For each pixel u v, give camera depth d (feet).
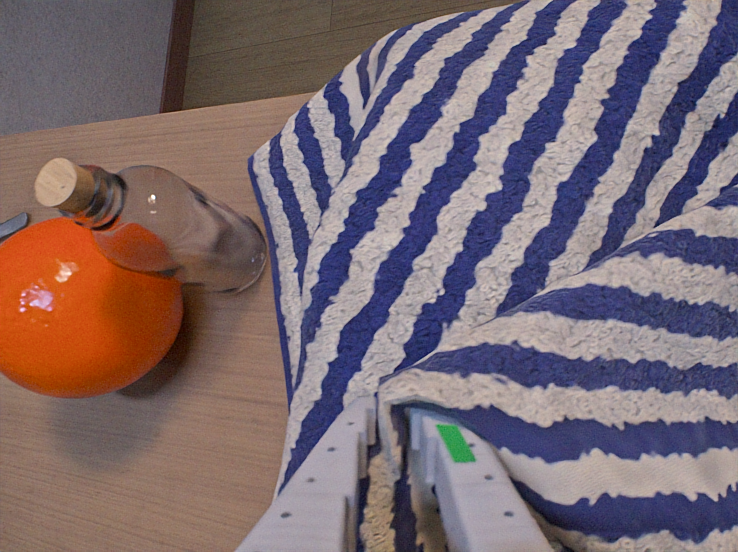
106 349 0.685
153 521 0.834
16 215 1.079
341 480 0.353
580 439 0.412
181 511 0.816
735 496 0.455
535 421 0.407
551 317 0.435
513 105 0.543
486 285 0.517
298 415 0.576
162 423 0.855
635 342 0.449
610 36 0.548
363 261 0.541
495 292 0.516
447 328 0.519
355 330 0.539
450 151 0.539
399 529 0.485
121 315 0.689
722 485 0.452
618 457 0.418
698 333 0.468
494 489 0.347
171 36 4.882
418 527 0.503
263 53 4.713
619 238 0.536
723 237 0.460
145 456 0.859
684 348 0.469
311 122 0.750
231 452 0.795
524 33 0.594
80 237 0.696
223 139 0.887
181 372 0.854
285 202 0.783
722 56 0.518
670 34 0.522
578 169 0.514
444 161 0.537
